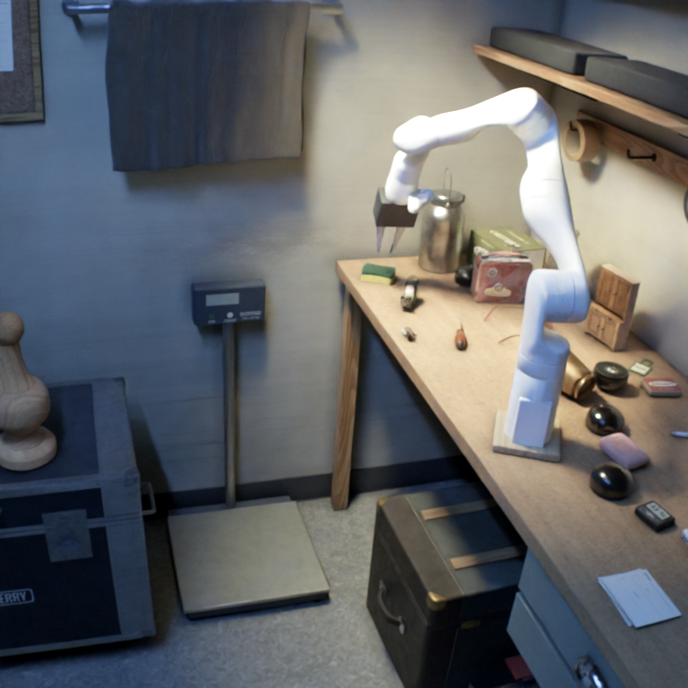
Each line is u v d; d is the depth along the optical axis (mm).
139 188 2052
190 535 2410
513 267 2045
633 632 1108
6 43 1776
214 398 2413
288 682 2021
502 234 2269
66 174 1979
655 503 1353
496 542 1972
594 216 2117
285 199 2182
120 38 1769
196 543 2380
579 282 1366
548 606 1280
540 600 1305
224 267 2225
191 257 2183
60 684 1947
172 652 2080
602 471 1393
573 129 2017
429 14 2046
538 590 1310
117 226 2082
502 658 1975
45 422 1917
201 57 1853
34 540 1764
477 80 2172
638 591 1176
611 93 1558
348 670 2068
